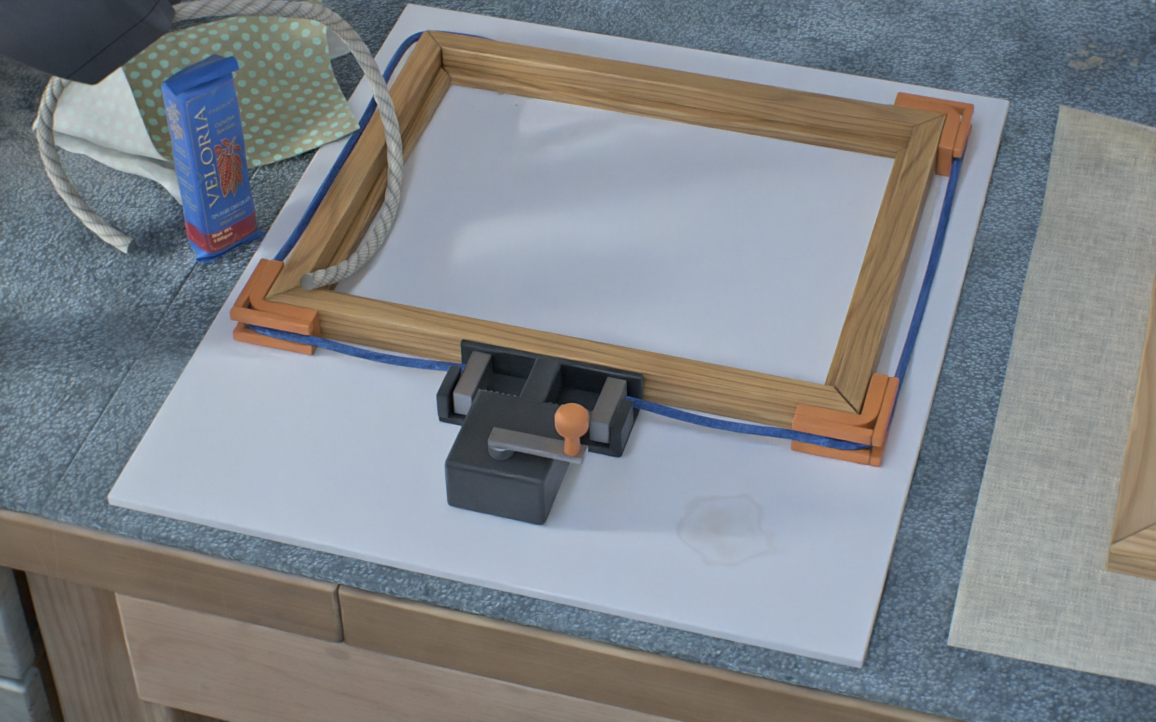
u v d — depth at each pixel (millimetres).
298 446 1102
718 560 1046
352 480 1085
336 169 1252
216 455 1099
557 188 1244
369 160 1232
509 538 1057
